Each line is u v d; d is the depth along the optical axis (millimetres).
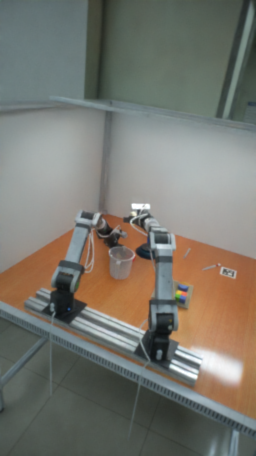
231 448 1455
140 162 1894
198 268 1651
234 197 1741
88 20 1583
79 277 1134
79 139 1659
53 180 1553
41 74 1785
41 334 1156
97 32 1687
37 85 1823
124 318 1237
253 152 1610
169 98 1729
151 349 1004
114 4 1647
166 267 1019
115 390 1878
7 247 1384
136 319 1241
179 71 1655
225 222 1819
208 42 1552
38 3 1631
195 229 1916
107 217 2089
